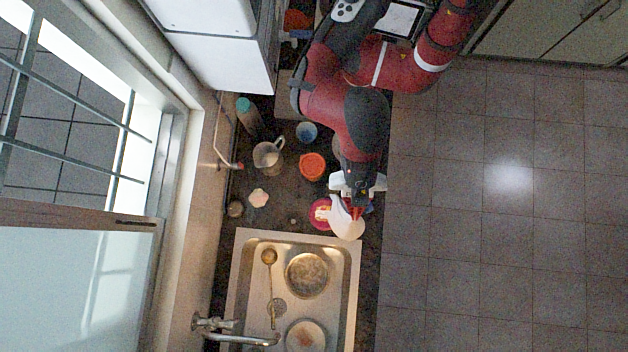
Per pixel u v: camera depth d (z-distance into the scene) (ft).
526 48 7.236
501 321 6.970
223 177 4.451
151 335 3.242
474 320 6.978
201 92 3.445
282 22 3.518
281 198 4.623
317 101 2.168
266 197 4.496
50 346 2.081
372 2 2.328
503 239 7.214
